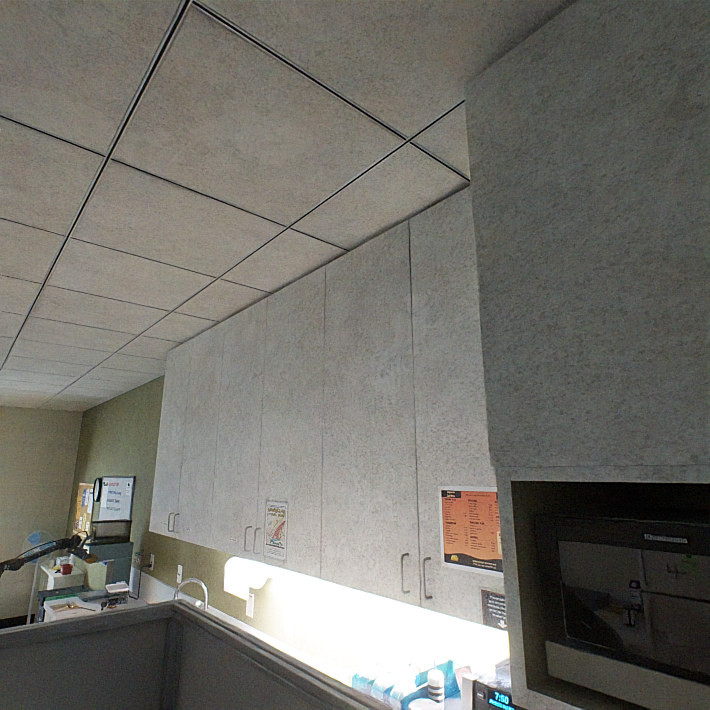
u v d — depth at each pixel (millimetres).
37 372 4213
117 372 4217
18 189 1495
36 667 1259
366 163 1372
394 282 1628
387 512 1481
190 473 2732
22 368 4049
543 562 806
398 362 1550
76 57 1020
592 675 720
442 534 1307
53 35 969
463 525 1259
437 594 1289
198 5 911
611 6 817
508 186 925
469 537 1239
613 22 810
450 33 966
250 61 1030
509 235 905
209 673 1309
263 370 2252
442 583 1282
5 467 6224
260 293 2363
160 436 3233
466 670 1340
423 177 1437
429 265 1511
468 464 1278
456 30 959
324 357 1880
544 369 806
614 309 733
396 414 1519
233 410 2431
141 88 1103
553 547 797
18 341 3219
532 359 826
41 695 1255
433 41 984
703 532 645
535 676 786
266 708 1082
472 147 1013
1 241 1830
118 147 1303
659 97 731
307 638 2161
